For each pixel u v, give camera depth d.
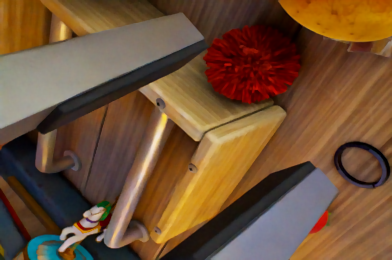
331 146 0.303
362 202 0.305
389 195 0.289
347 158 0.299
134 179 0.397
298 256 0.369
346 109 0.284
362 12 0.194
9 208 0.593
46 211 0.597
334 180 0.313
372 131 0.278
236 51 0.276
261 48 0.270
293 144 0.324
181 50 0.093
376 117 0.273
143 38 0.089
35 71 0.076
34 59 0.077
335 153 0.299
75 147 0.555
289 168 0.101
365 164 0.291
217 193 0.363
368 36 0.208
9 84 0.073
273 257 0.084
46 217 0.594
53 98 0.076
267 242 0.085
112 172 0.518
